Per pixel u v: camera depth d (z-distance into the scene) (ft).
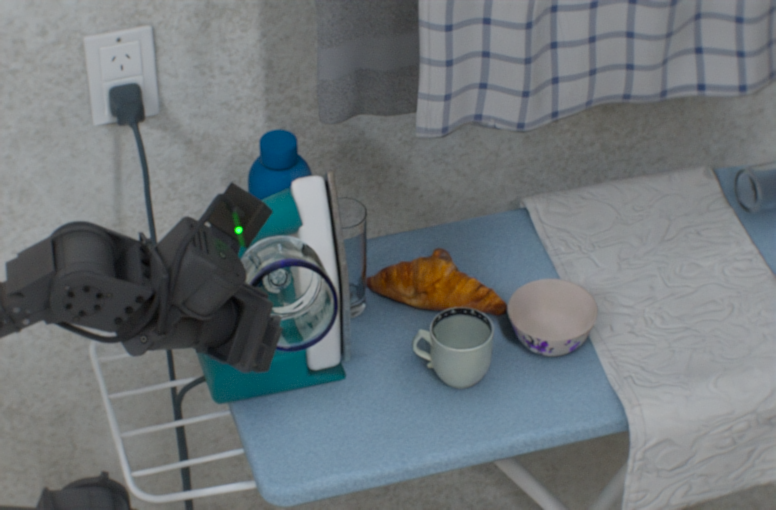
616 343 8.128
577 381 7.998
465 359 7.819
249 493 9.686
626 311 8.255
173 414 9.240
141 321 6.436
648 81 7.028
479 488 10.107
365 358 8.092
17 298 6.373
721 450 8.039
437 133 6.918
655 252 8.495
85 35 7.891
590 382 7.994
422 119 6.887
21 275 6.374
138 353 6.508
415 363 8.071
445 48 6.701
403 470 7.720
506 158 8.850
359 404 7.921
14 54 7.857
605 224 8.612
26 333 8.718
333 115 7.617
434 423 7.850
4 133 8.066
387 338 8.168
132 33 7.920
